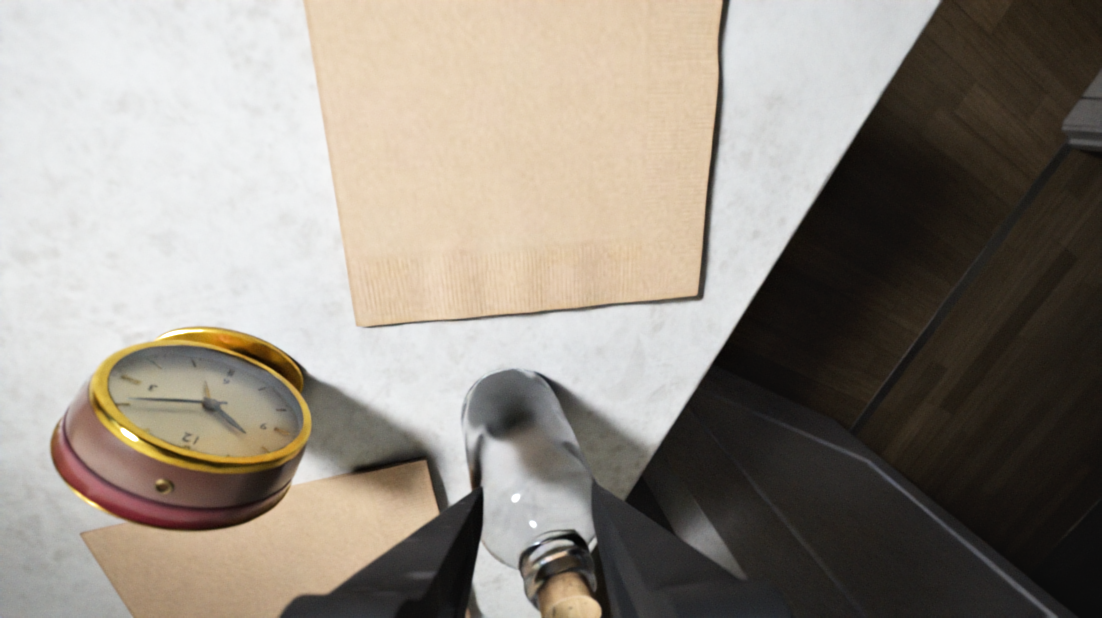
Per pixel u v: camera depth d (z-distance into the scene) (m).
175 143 0.160
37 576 0.205
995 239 1.277
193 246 0.172
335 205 0.178
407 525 0.231
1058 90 1.153
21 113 0.148
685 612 0.089
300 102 0.163
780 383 1.298
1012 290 1.364
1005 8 1.046
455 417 0.221
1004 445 1.623
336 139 0.168
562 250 0.198
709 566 0.113
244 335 0.185
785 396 1.319
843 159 1.094
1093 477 1.819
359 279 0.186
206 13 0.149
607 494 0.151
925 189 1.173
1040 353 1.490
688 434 0.694
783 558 0.512
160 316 0.178
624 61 0.177
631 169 0.192
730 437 0.784
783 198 0.217
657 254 0.206
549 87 0.175
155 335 0.180
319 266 0.184
